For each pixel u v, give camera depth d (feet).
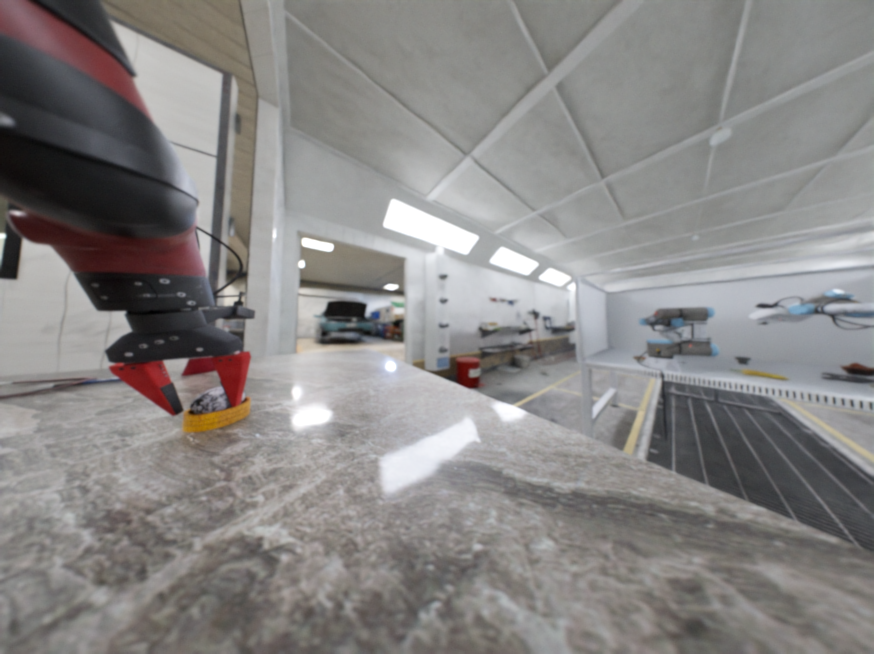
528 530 0.433
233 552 0.391
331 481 0.567
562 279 14.783
